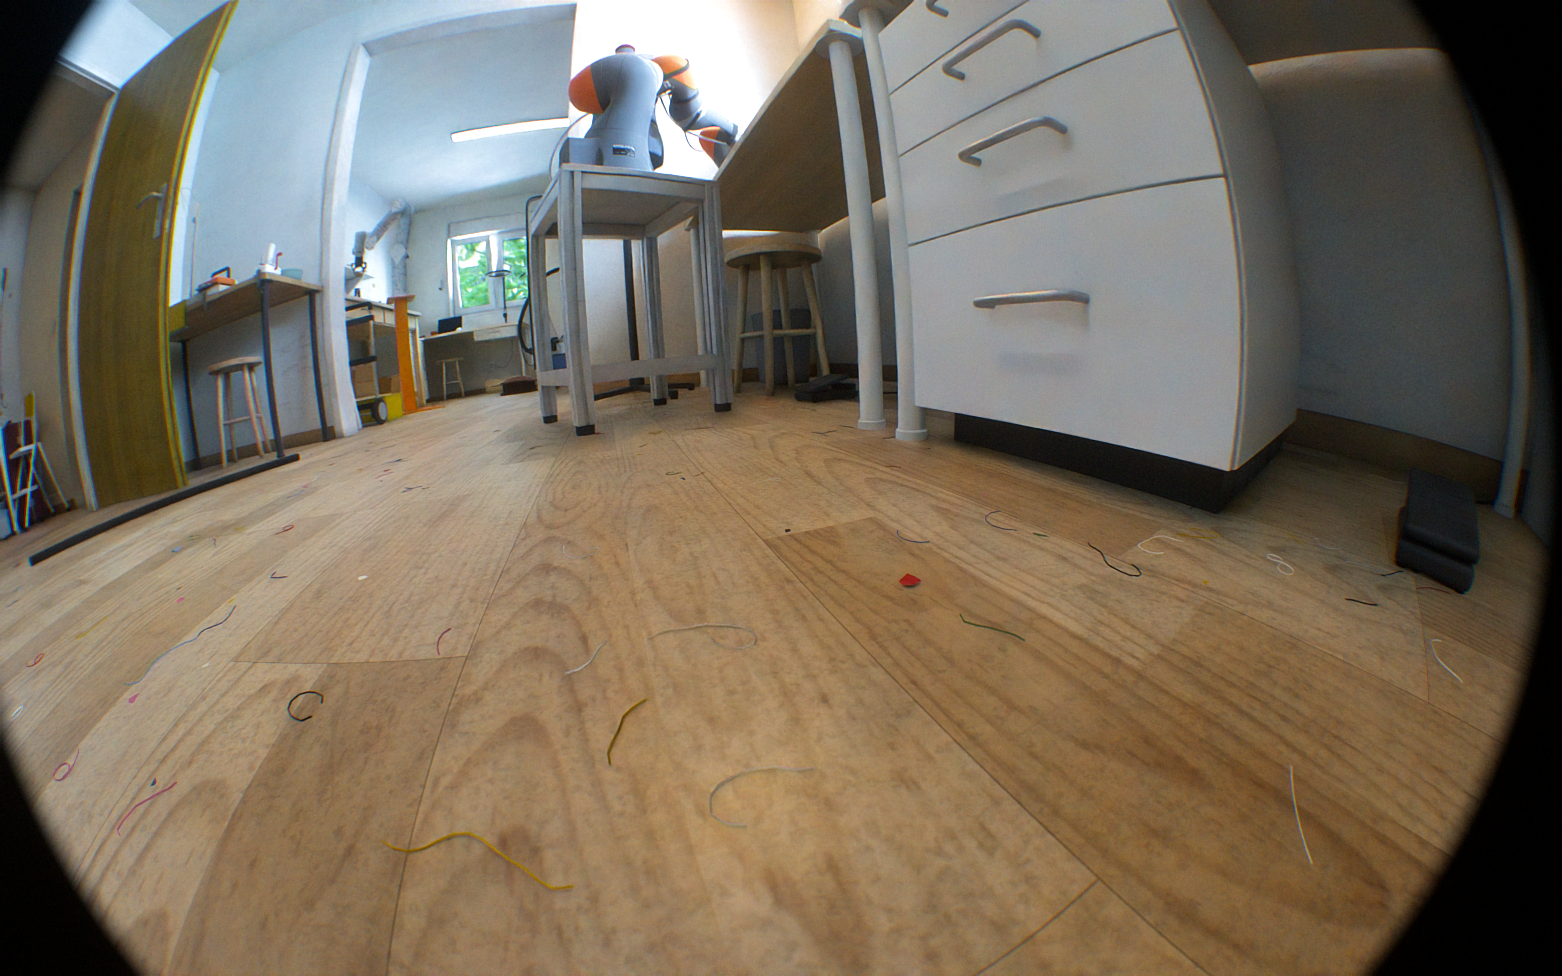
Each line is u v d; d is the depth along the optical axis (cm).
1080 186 28.8
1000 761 11.8
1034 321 38.2
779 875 9.0
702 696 17.0
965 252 45.1
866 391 71.8
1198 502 27.6
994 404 45.5
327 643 17.8
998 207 38.7
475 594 25.3
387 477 61.9
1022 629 18.8
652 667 18.9
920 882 8.2
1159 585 19.2
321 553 30.4
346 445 118.6
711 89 173.8
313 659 16.1
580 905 7.7
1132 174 23.6
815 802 11.6
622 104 85.5
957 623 20.3
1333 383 32.6
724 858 9.7
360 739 11.9
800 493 42.7
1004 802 10.1
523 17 138.0
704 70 170.1
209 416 118.0
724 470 53.0
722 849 10.0
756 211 163.2
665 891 8.5
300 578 25.1
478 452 78.1
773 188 137.7
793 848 9.9
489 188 404.0
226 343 116.6
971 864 8.3
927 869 8.5
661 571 28.5
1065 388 36.1
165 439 61.2
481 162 338.0
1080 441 40.6
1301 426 39.8
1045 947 5.1
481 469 62.7
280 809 6.9
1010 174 35.8
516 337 458.6
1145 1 14.0
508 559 30.7
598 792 12.0
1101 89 22.6
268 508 45.6
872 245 66.2
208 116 70.0
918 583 24.6
